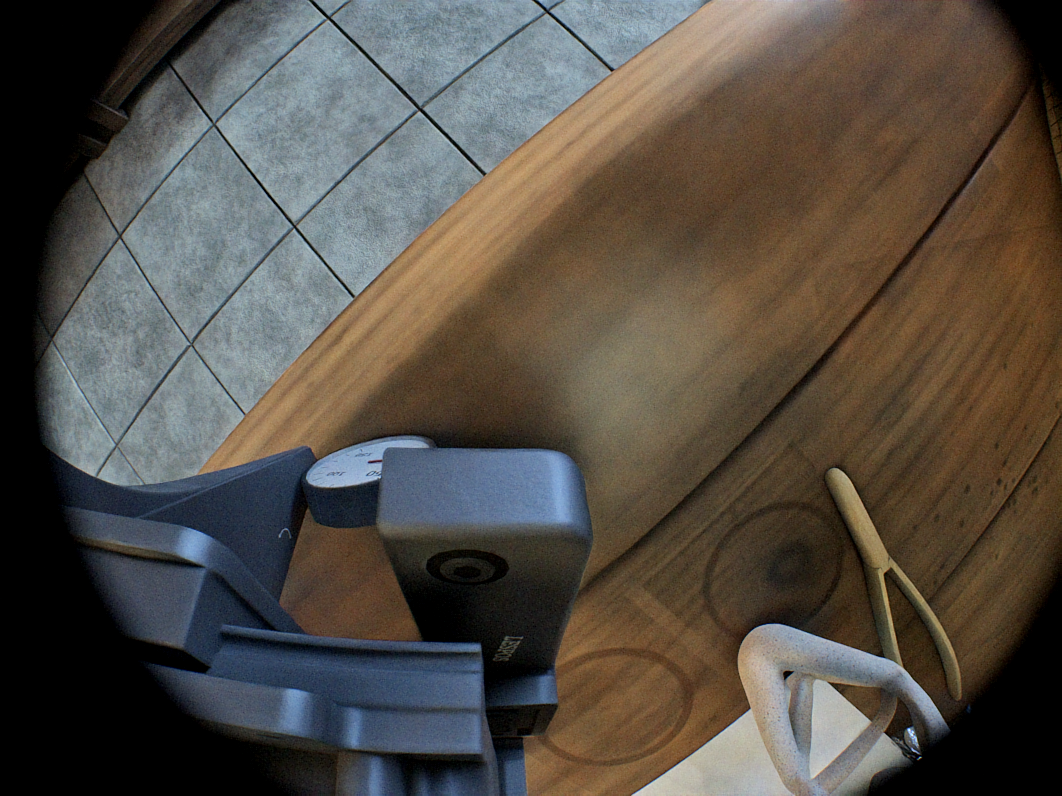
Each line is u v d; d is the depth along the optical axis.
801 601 0.181
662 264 0.174
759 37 0.177
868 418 0.181
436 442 0.169
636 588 0.175
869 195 0.181
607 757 0.176
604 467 0.173
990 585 0.191
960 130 0.185
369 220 0.883
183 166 0.847
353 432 0.166
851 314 0.180
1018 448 0.190
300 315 0.875
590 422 0.173
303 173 0.871
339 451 0.156
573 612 0.173
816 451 0.180
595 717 0.174
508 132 0.902
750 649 0.167
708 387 0.176
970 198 0.185
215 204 0.856
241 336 0.865
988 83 0.187
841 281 0.180
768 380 0.178
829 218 0.179
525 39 0.901
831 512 0.181
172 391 0.852
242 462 0.163
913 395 0.184
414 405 0.169
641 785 0.177
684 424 0.175
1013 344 0.189
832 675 0.145
